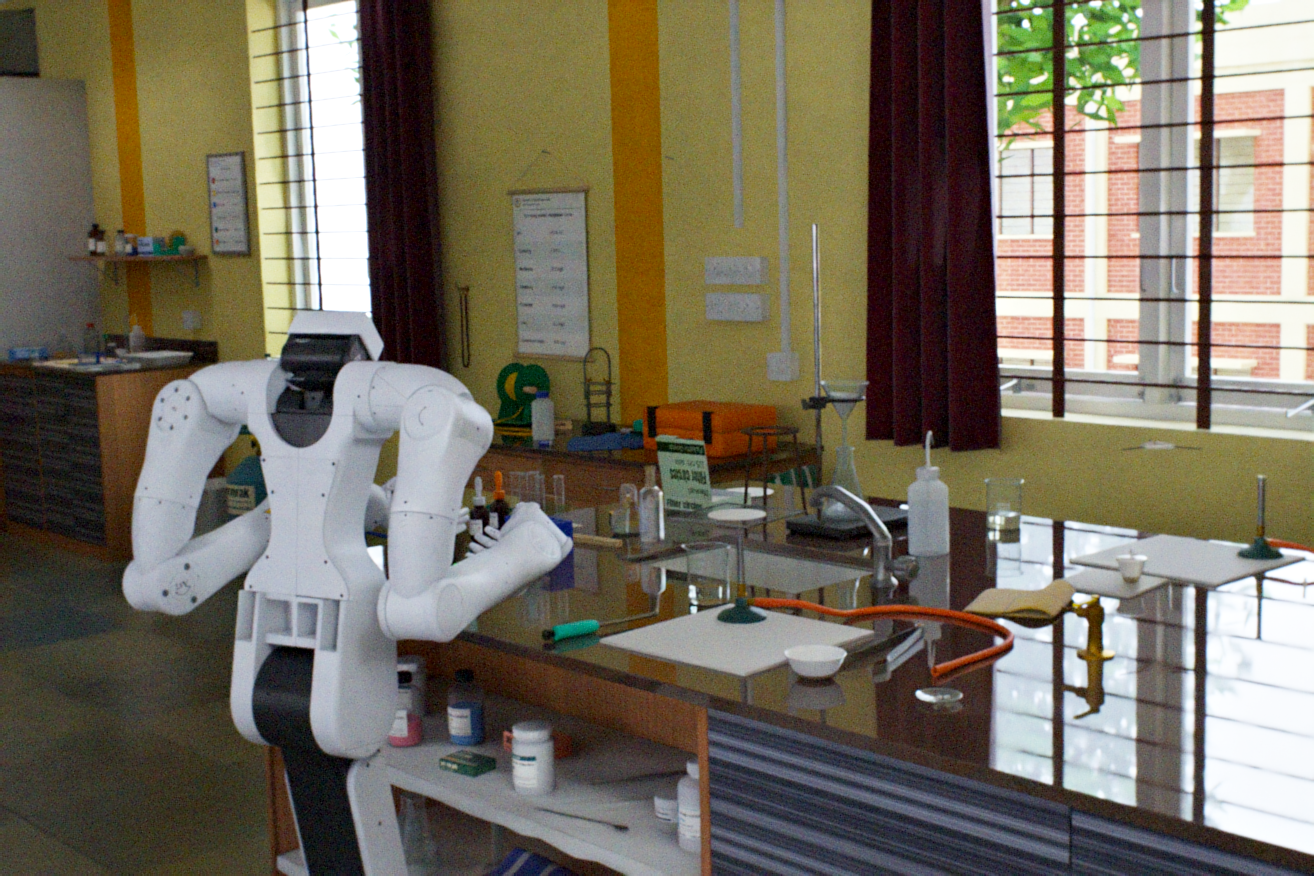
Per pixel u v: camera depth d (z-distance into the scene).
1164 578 2.884
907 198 4.881
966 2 4.691
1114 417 4.749
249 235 7.867
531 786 2.748
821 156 5.274
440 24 6.628
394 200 6.720
